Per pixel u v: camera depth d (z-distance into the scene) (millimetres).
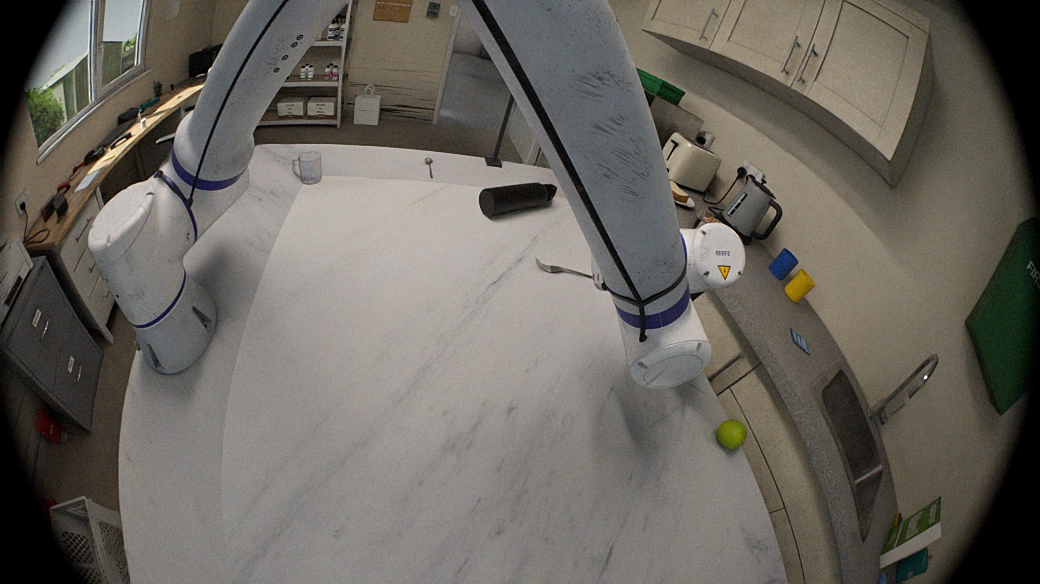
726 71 1141
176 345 318
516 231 884
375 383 473
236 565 184
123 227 177
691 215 995
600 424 538
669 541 393
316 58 2288
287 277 549
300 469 337
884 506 271
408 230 756
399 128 2962
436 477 400
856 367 671
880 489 321
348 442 393
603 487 451
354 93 2719
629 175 194
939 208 294
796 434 511
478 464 432
